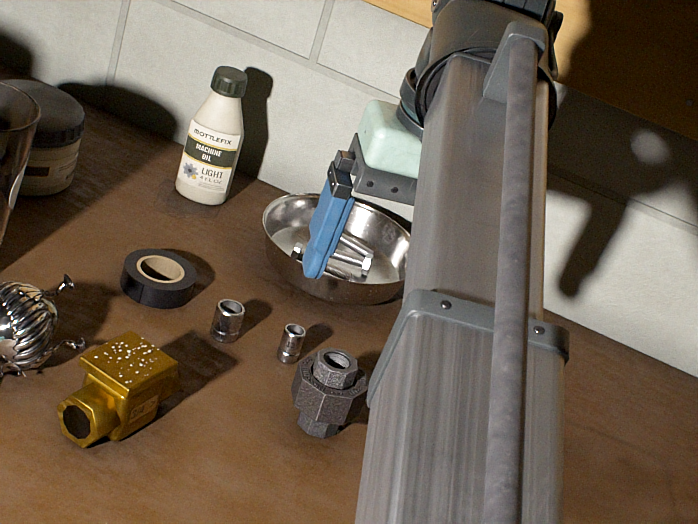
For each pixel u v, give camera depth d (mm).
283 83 1306
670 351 1274
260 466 980
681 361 1274
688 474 1130
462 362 598
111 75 1371
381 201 1319
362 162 893
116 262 1152
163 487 931
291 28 1280
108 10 1342
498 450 525
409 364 591
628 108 1175
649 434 1165
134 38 1345
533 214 687
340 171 916
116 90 1376
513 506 507
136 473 935
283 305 1171
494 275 650
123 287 1118
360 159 898
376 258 1263
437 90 778
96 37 1360
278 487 966
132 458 947
